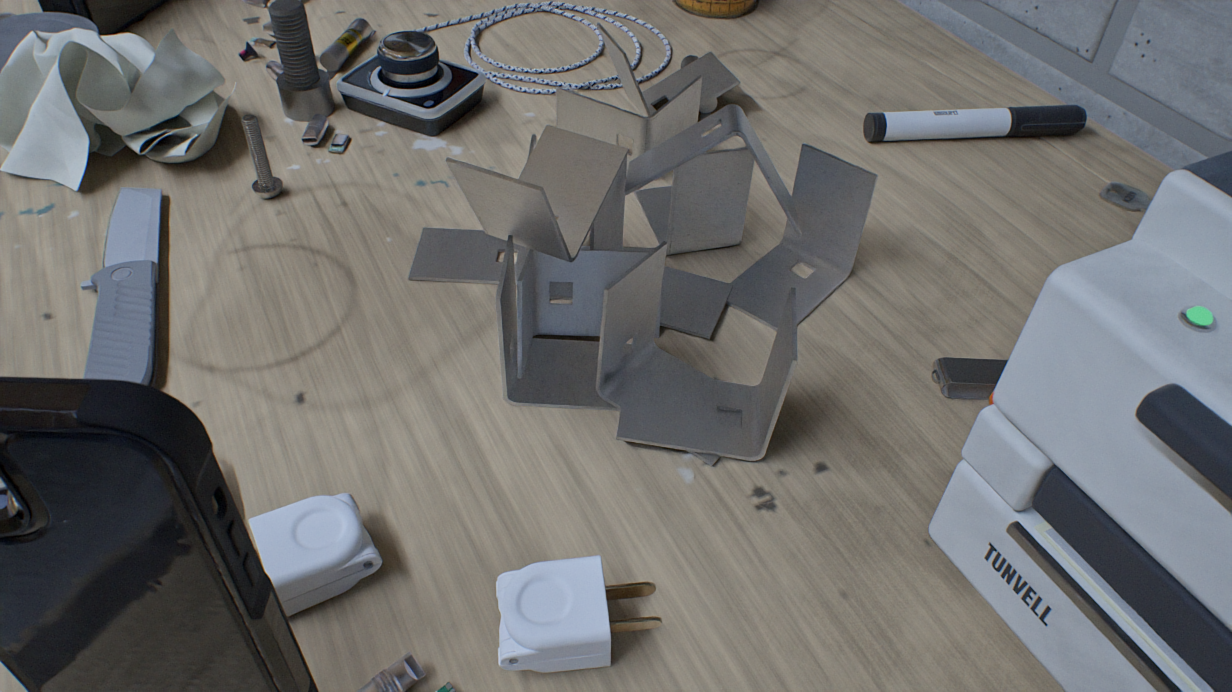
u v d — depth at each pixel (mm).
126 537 205
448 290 440
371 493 353
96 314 406
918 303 445
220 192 490
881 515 354
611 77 587
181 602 224
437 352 409
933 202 508
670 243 455
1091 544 270
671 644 312
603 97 578
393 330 418
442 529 342
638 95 532
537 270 409
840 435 383
